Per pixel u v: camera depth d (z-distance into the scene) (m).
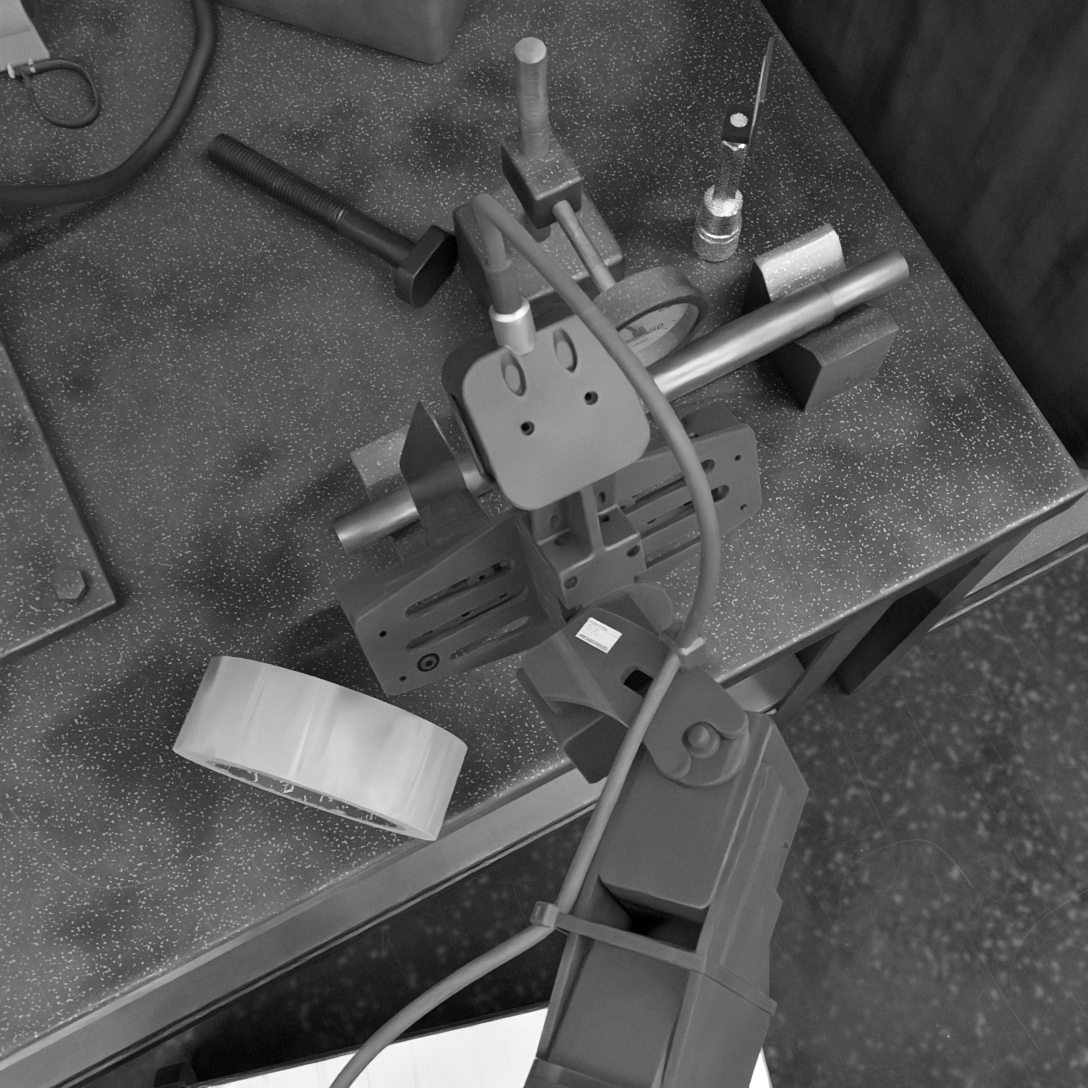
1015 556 1.187
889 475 0.635
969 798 1.334
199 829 0.590
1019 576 1.399
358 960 1.294
